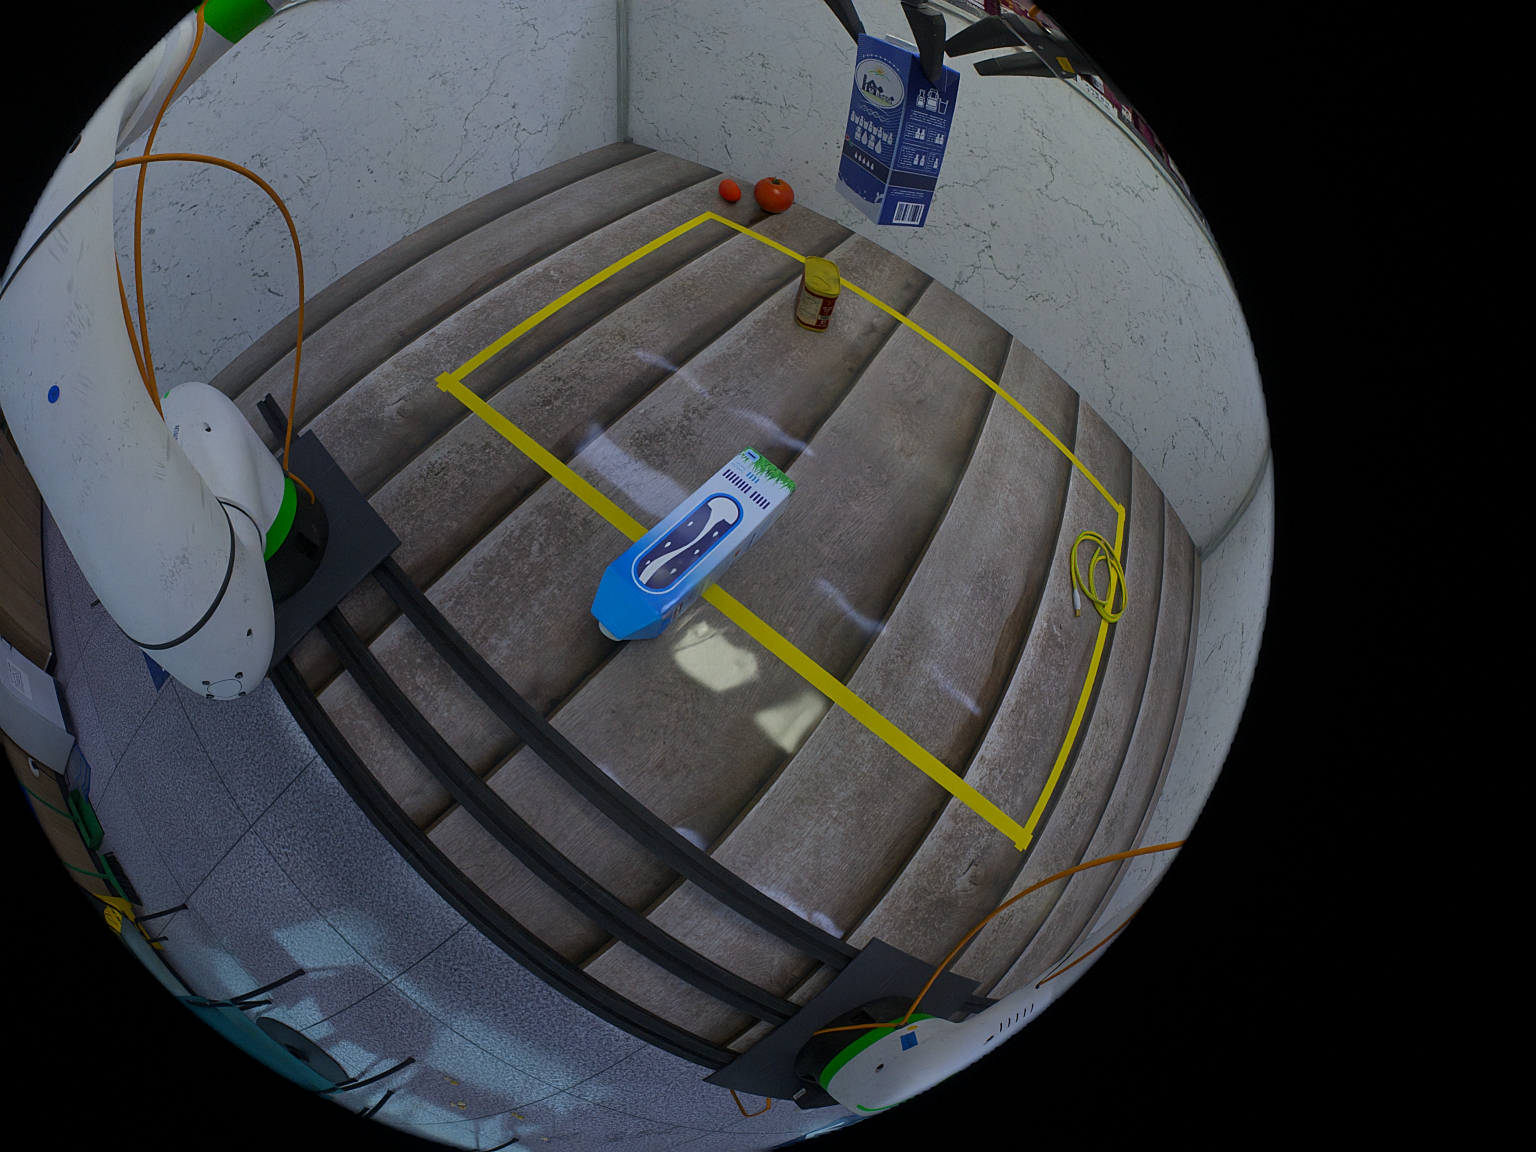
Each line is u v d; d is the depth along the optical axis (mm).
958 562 579
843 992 301
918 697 500
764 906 376
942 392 722
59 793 690
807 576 577
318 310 838
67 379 103
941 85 248
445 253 899
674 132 1068
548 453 660
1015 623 533
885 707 498
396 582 549
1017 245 674
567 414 690
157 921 660
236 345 778
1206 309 284
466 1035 762
